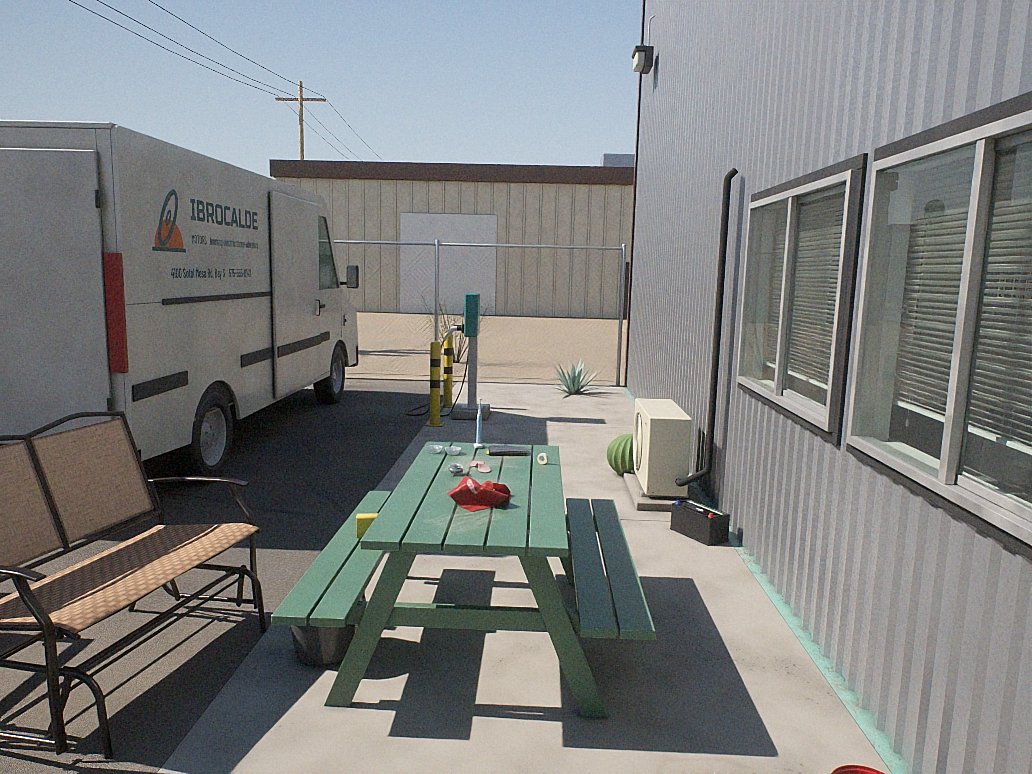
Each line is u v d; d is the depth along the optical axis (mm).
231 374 5806
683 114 7023
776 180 4105
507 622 2751
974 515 2132
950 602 2314
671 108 7647
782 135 4043
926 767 2424
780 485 3930
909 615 2525
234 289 5814
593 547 3307
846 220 3042
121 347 4312
